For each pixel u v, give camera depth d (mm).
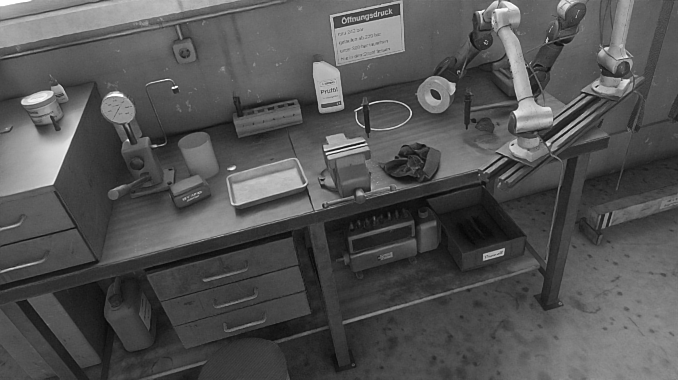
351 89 2093
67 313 1987
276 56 1931
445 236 2203
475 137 1670
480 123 1738
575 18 1520
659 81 2484
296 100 1907
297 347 2126
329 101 1913
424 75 2139
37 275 1392
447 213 2415
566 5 1520
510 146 1499
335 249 2322
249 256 1545
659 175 2723
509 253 2109
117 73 1823
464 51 1811
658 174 2730
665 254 2273
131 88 1867
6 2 1694
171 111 1957
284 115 1872
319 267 1656
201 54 1857
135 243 1450
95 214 1459
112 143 1788
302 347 2123
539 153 1443
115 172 1740
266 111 1865
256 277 1605
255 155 1762
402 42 2021
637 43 2315
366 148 1383
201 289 1577
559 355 1938
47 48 1701
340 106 1934
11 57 1690
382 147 1696
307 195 1530
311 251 2364
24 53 1692
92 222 1421
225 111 2012
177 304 1589
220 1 1765
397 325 2150
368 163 1628
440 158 1568
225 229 1448
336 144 1421
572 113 1652
